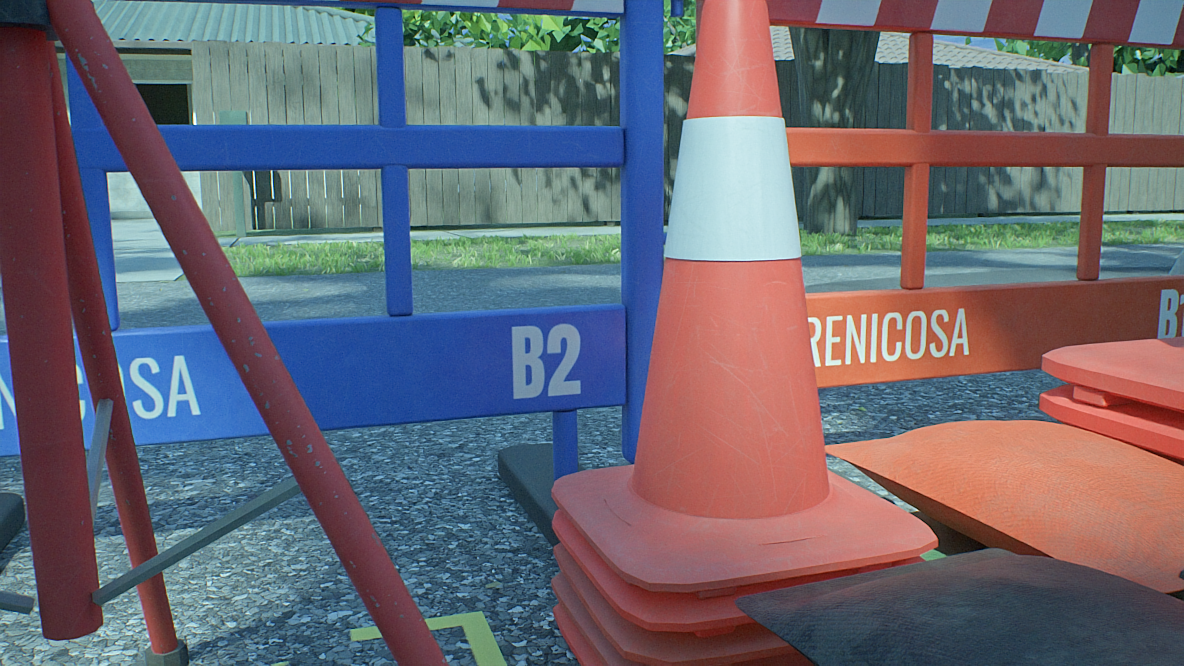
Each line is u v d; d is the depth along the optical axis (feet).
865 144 4.050
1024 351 4.473
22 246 1.510
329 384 3.505
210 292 1.457
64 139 1.721
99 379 2.036
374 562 1.480
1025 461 2.561
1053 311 4.491
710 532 2.343
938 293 4.271
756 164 2.351
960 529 2.677
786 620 1.912
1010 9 4.168
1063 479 2.440
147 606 2.505
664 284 2.510
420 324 3.575
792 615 1.915
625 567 2.221
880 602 1.780
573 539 2.645
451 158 3.524
